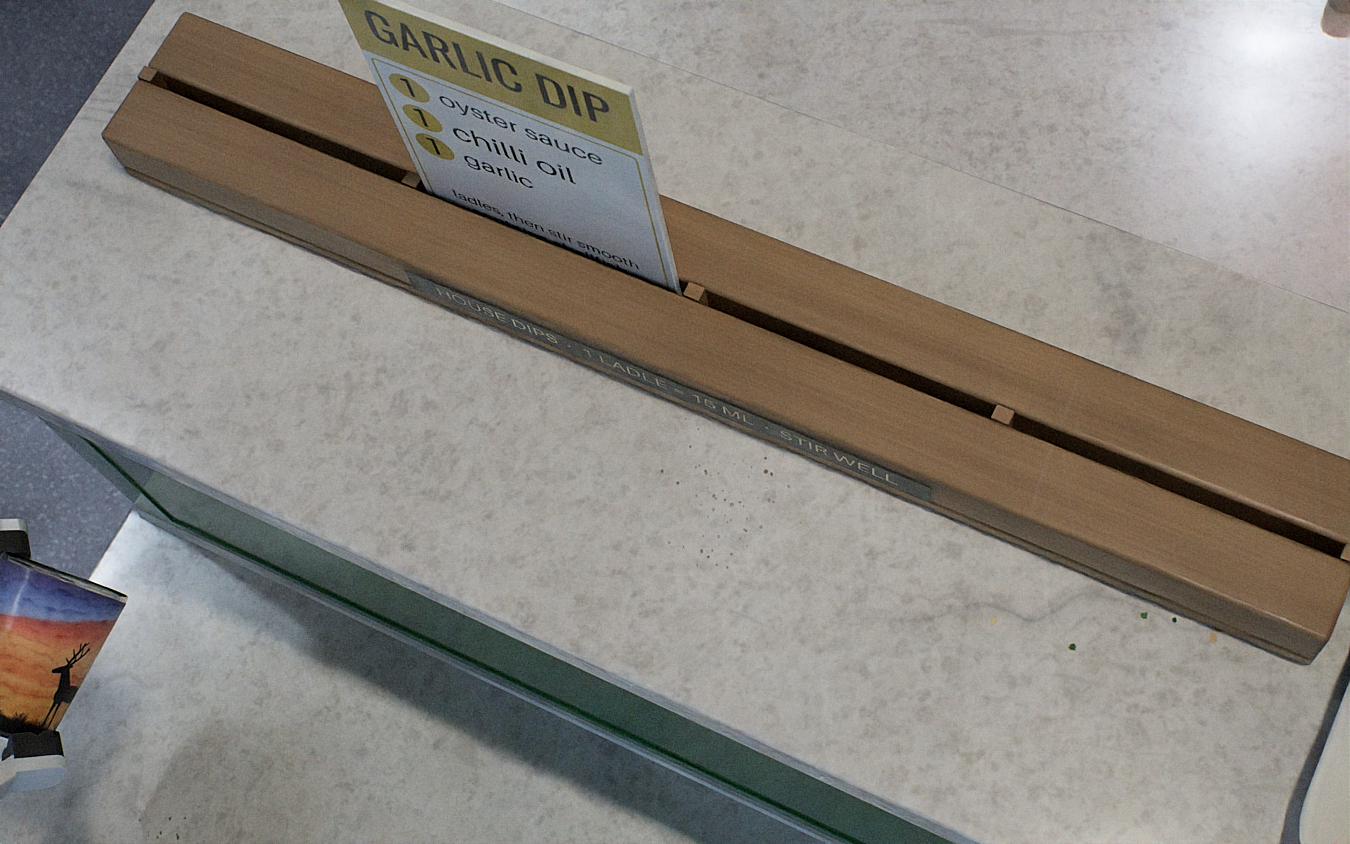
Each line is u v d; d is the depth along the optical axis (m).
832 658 0.615
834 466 0.636
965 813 0.591
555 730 0.820
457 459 0.657
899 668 0.611
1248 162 0.890
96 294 0.698
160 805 0.826
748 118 0.697
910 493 0.623
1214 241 0.876
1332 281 0.862
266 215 0.681
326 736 0.830
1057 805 0.589
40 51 2.008
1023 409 0.609
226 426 0.671
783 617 0.622
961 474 0.603
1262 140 0.894
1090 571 0.611
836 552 0.628
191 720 0.840
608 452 0.651
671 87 0.706
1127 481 0.596
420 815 0.812
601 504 0.644
